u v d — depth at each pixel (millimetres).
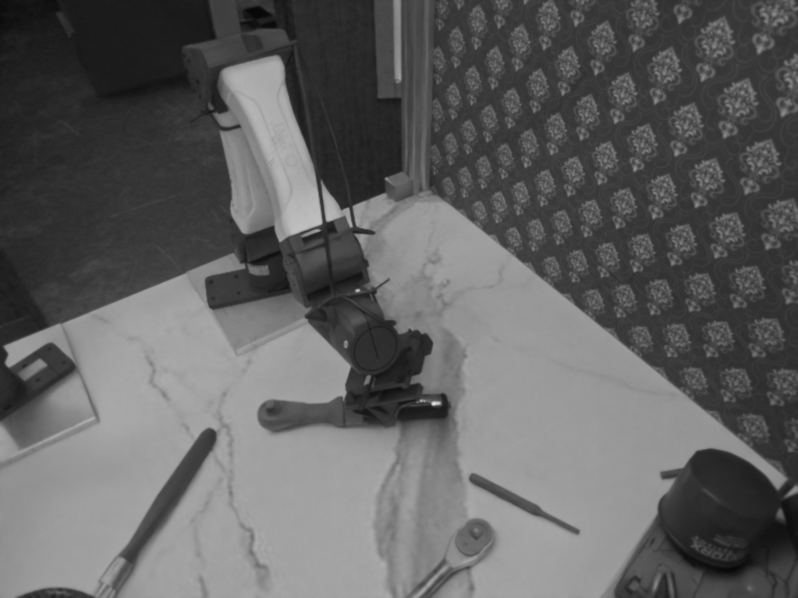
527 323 928
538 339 905
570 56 755
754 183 620
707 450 661
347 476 752
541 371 862
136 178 2625
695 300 746
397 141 1848
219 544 694
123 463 770
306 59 1659
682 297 762
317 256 624
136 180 2614
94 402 838
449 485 741
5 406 804
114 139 2863
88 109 3082
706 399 798
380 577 665
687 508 630
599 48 713
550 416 809
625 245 808
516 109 879
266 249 871
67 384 843
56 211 2467
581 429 793
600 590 650
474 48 901
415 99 1026
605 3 680
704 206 681
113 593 645
